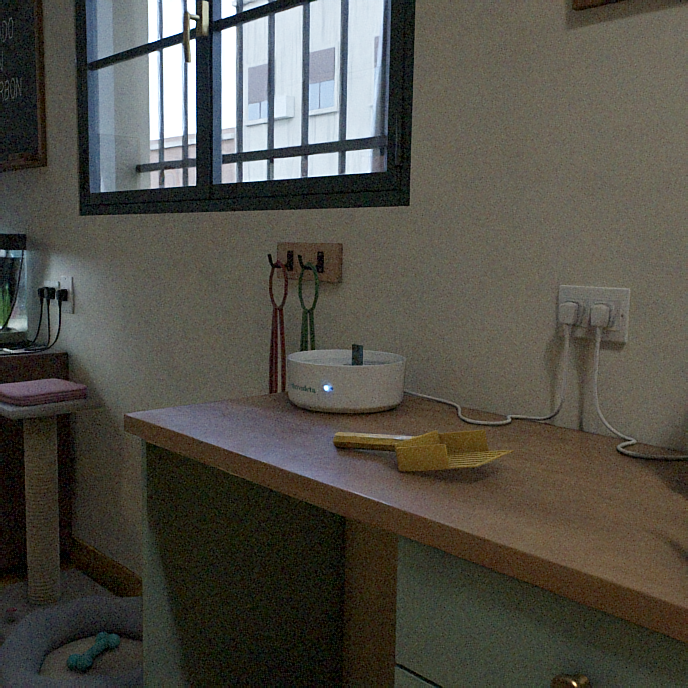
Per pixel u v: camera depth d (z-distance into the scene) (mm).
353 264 1626
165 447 1274
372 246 1583
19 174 2840
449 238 1440
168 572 1374
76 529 2695
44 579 2340
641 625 665
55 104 2587
